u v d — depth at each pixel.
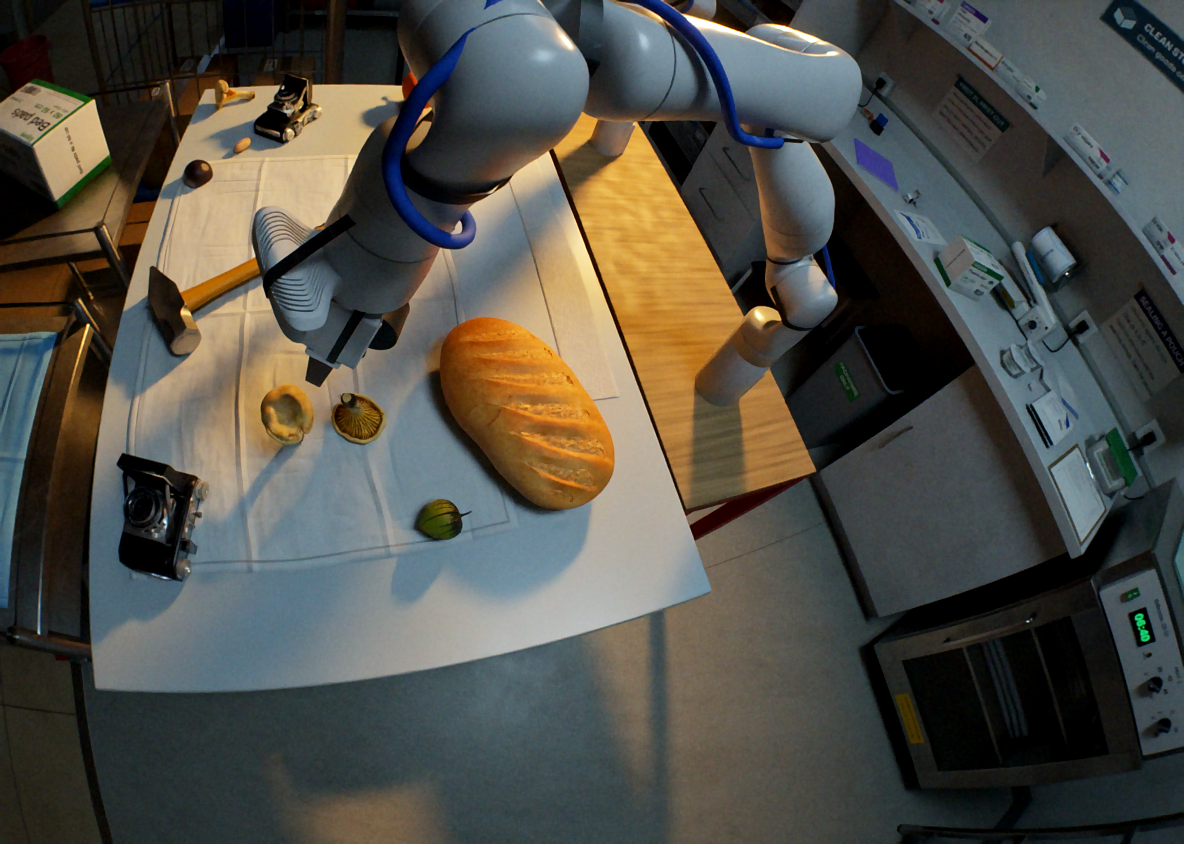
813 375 1.850
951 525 1.240
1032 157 1.359
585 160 1.290
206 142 0.761
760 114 0.329
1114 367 1.143
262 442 0.530
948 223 1.554
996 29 1.367
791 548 1.641
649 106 0.264
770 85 0.310
